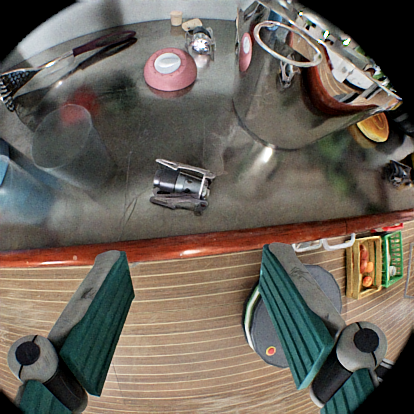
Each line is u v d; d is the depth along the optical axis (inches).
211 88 12.05
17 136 11.34
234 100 11.18
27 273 44.13
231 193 11.36
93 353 2.15
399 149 12.62
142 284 45.18
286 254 3.25
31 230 10.75
